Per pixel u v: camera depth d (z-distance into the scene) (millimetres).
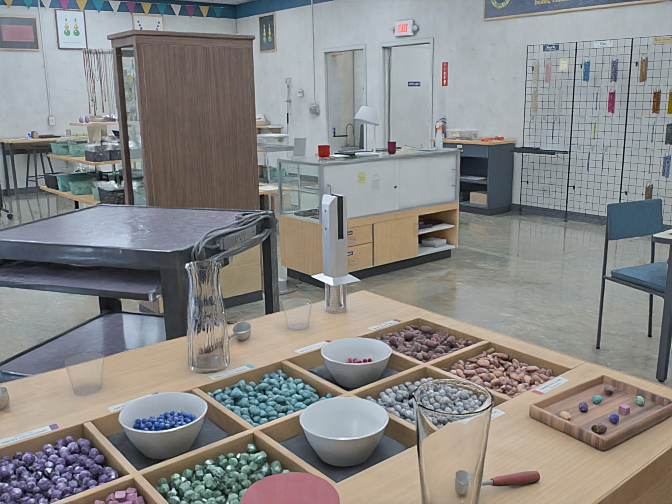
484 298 4637
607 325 4058
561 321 4145
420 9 8604
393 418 1066
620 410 1050
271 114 11636
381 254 5194
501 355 1320
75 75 10411
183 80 4023
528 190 7769
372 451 998
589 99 6991
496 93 7898
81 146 6557
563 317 4217
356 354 1345
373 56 9422
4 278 1699
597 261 5589
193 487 917
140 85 3856
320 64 10369
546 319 4186
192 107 4091
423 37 8642
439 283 5022
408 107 9703
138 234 1772
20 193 10188
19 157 10094
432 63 8580
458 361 1315
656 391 1139
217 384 1218
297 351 1348
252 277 4590
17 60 9841
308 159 4853
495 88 7897
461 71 8251
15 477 940
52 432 1035
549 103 7369
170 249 1590
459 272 5320
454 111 8441
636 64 6539
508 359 1332
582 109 7072
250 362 1297
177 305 1577
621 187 6748
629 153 6747
